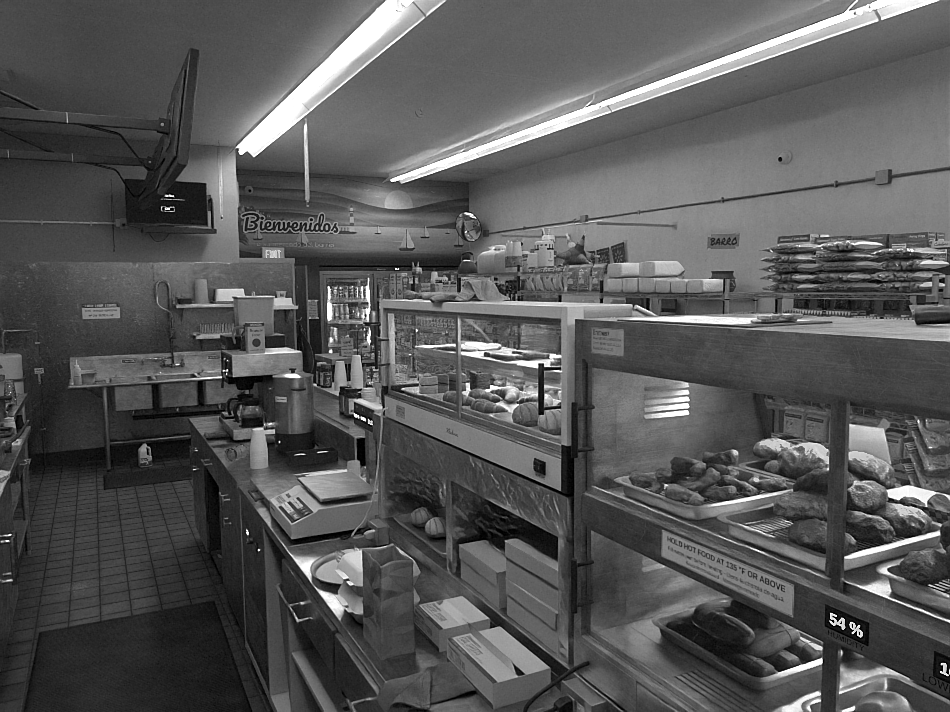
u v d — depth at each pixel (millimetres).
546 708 1694
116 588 4671
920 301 3156
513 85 6010
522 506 1875
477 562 2153
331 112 6878
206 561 5118
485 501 2336
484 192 11182
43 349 7813
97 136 7855
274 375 4315
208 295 8508
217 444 4545
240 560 3742
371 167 10066
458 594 2252
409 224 11235
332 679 2598
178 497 6697
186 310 8415
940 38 4949
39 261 7736
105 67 5417
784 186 6379
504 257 6878
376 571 1936
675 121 7398
